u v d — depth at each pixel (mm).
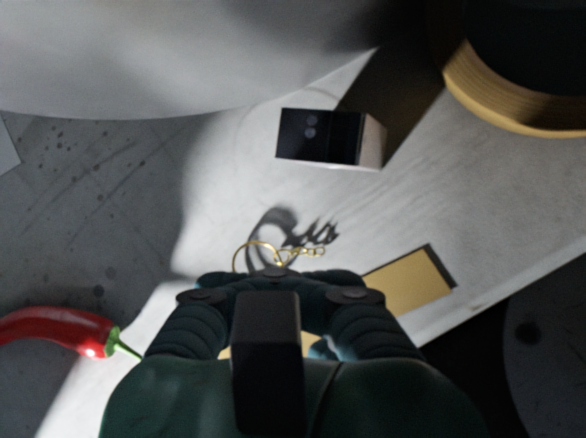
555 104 264
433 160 326
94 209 413
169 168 390
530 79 307
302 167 354
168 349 209
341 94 345
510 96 271
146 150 397
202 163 380
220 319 236
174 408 173
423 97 328
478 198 317
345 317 218
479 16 317
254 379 150
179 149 387
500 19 313
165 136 391
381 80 336
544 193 305
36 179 434
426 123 327
